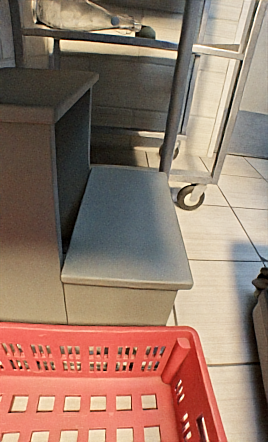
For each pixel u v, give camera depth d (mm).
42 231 324
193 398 312
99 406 389
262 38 1141
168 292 395
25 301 407
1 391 380
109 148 1361
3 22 651
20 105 221
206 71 1154
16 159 269
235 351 493
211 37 1070
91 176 592
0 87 287
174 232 448
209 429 260
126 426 360
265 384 401
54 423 354
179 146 1365
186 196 887
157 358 387
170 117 597
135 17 1022
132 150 1369
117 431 363
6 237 330
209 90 1203
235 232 844
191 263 702
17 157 268
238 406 406
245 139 1432
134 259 384
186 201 896
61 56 1099
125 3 991
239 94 685
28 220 314
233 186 1137
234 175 1246
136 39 598
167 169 669
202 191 870
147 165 1223
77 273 349
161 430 360
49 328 326
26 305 413
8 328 317
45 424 351
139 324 445
